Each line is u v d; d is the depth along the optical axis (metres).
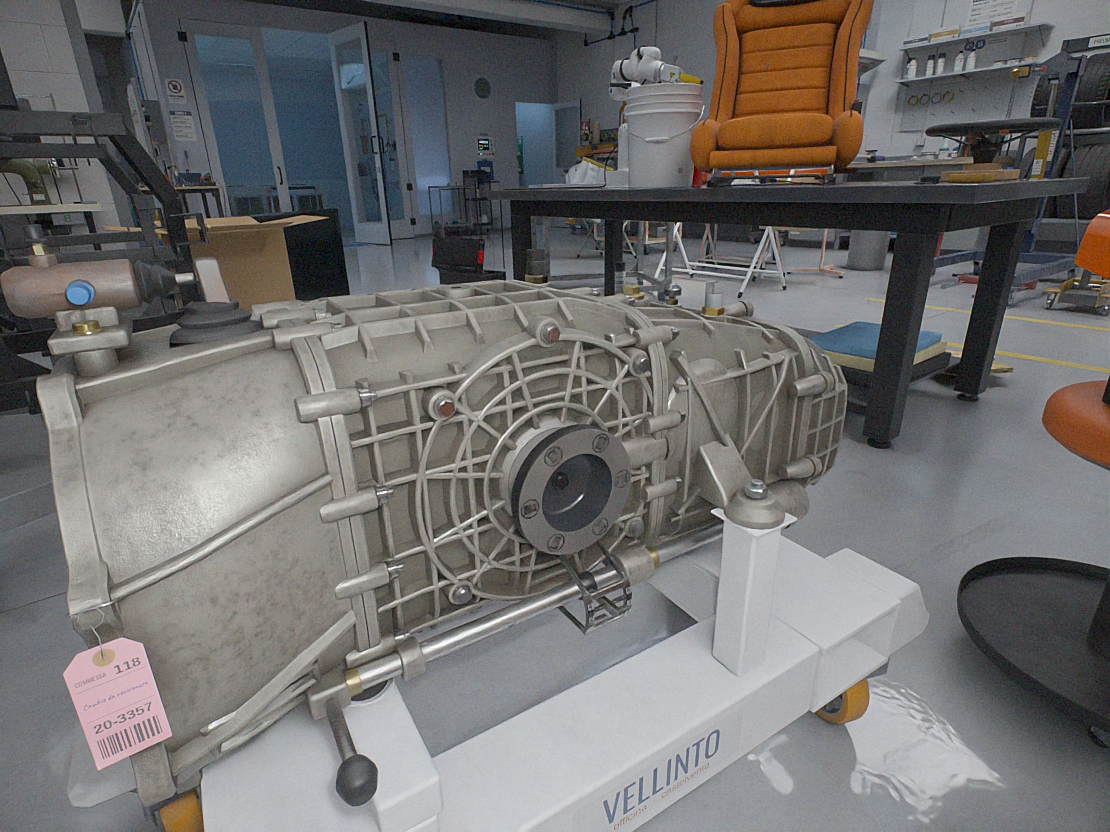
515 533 0.547
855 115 1.837
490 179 10.562
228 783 0.559
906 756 0.886
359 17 8.684
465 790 0.546
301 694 0.480
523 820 0.519
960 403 2.221
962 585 1.101
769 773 0.867
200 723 0.396
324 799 0.542
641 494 0.616
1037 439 1.908
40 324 1.773
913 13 6.267
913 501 1.570
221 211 5.886
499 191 3.100
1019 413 2.115
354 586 0.454
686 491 0.637
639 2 9.009
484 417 0.505
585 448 0.501
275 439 0.402
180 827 0.736
